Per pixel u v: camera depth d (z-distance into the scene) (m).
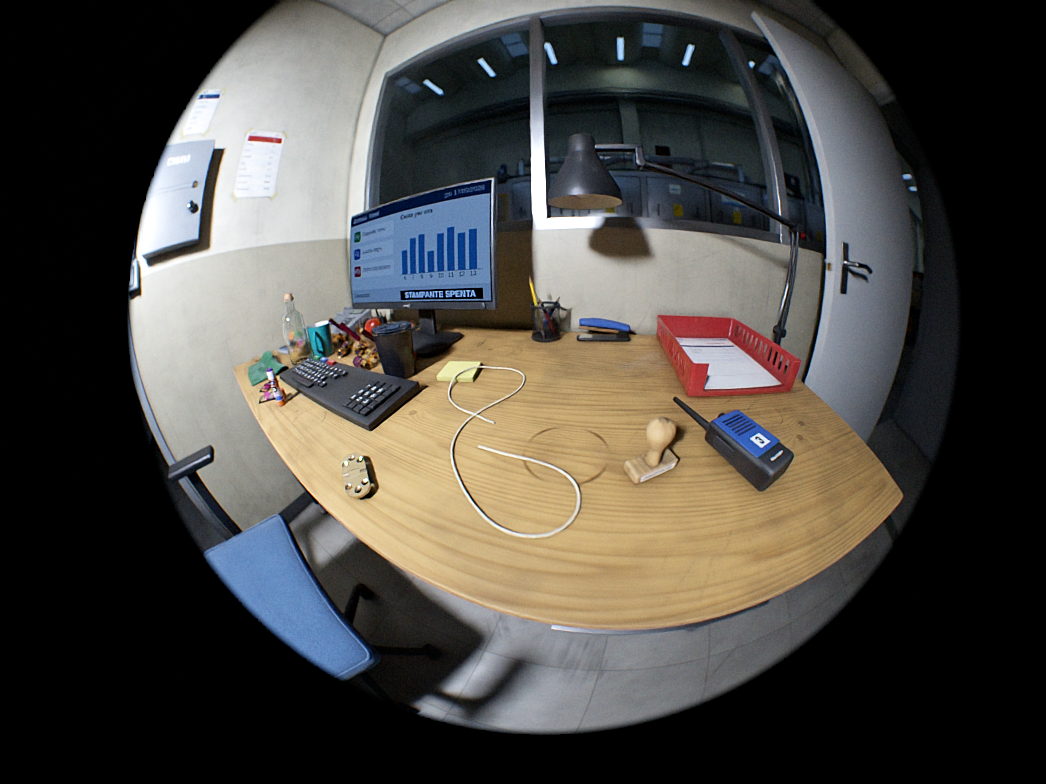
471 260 0.553
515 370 0.502
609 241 0.680
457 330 0.801
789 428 0.224
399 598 0.332
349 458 0.214
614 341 0.661
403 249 0.586
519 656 0.202
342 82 0.543
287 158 0.478
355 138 0.794
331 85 0.495
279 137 0.388
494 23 0.514
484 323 0.841
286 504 0.432
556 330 0.731
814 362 0.437
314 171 0.644
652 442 0.210
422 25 0.539
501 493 0.213
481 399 0.398
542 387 0.437
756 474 0.158
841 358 0.382
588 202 0.522
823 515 0.074
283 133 0.397
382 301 0.629
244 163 0.276
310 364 0.433
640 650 0.181
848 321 0.354
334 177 0.765
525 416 0.353
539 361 0.550
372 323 0.693
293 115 0.398
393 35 0.573
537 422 0.338
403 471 0.226
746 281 0.596
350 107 0.679
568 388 0.431
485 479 0.231
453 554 0.136
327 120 0.590
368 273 0.625
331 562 0.345
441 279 0.577
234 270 0.371
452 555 0.135
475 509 0.190
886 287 0.252
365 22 0.366
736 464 0.190
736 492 0.166
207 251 0.226
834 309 0.369
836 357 0.389
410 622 0.250
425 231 0.564
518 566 0.131
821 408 0.229
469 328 0.821
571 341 0.674
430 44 0.582
